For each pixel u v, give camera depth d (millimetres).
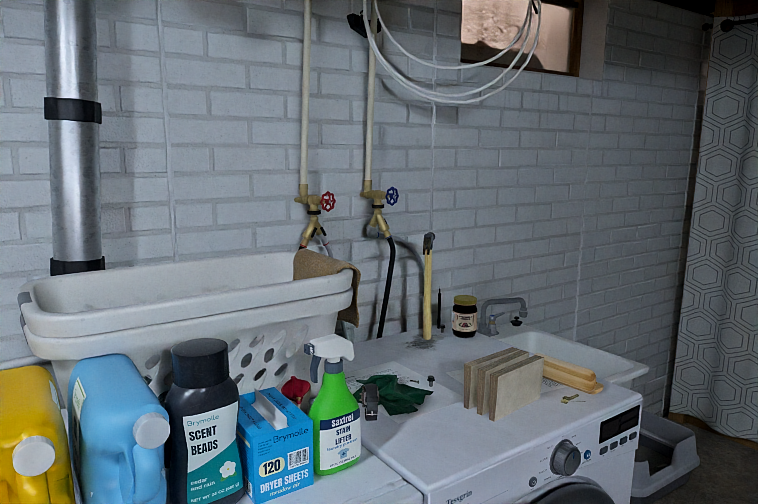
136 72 1401
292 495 954
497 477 1080
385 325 1993
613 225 2711
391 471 1027
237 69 1544
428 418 1229
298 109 1668
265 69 1590
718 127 2873
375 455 1109
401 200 1945
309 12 1577
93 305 1250
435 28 1911
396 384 1393
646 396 3171
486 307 2148
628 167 2704
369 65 1729
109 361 952
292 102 1654
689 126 2969
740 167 2807
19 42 1258
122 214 1435
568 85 2354
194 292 1379
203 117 1517
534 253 2403
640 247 2882
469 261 2184
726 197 2891
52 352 942
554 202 2432
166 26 1425
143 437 769
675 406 3186
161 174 1479
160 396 1228
